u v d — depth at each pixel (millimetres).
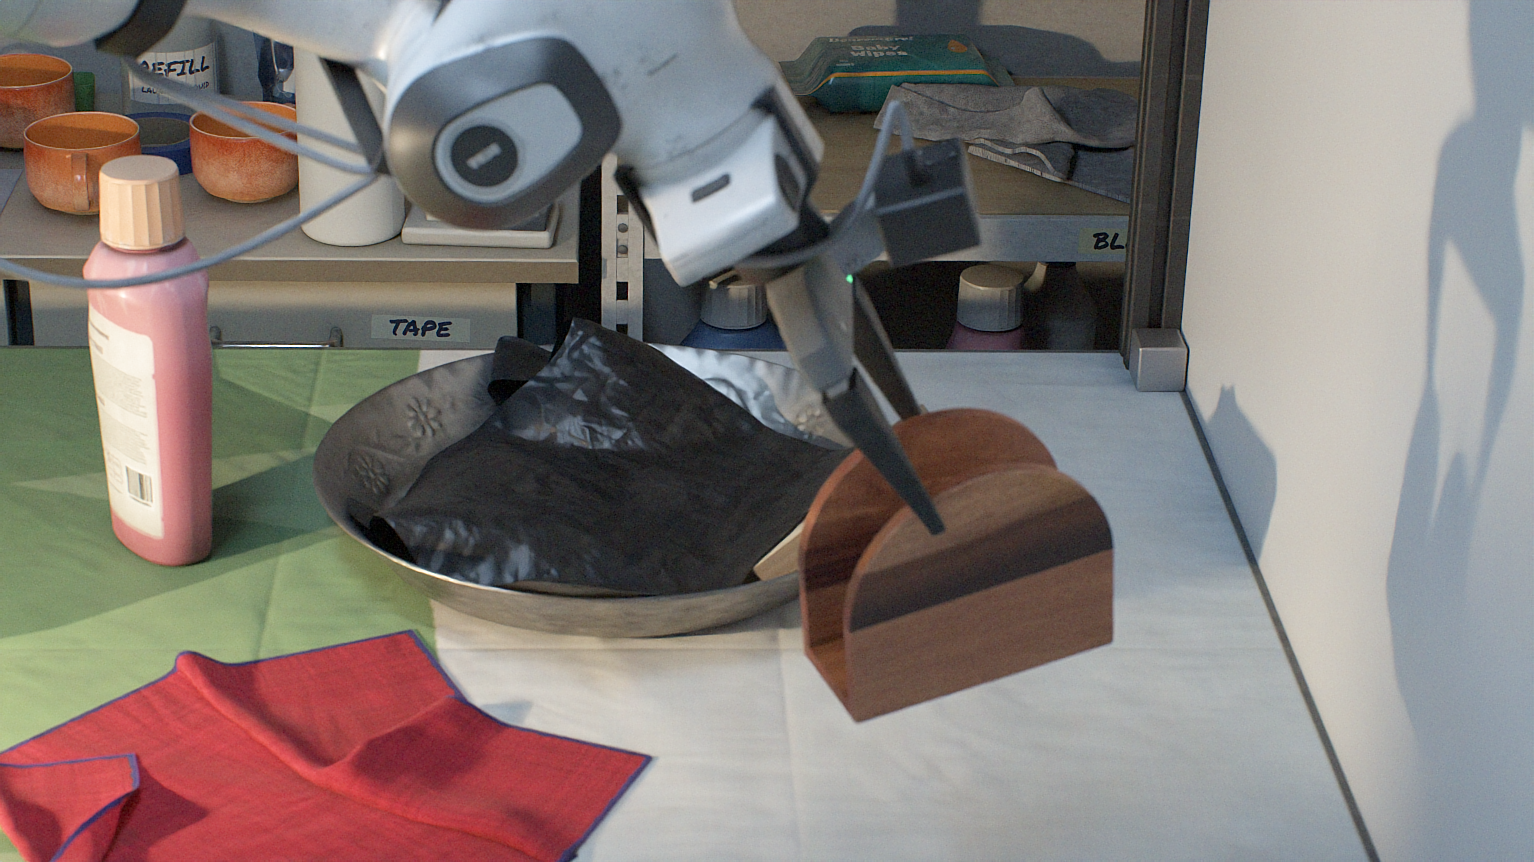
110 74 3027
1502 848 1508
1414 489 1674
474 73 1431
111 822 1727
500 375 2202
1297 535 1956
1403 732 1695
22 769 1794
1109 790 1809
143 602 1988
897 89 2890
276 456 2190
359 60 1552
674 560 2005
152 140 2888
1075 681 1925
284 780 1794
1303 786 1818
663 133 1456
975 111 2888
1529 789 1464
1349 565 1819
